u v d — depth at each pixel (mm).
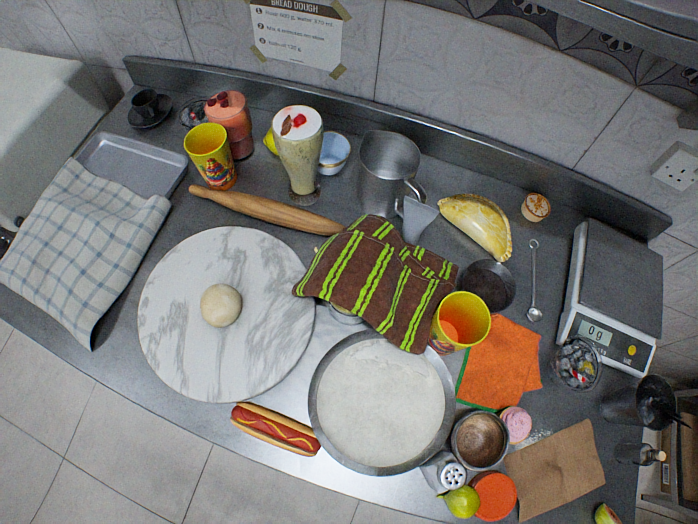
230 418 533
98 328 598
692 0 209
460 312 580
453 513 474
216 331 575
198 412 553
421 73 641
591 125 586
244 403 540
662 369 1381
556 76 535
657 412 444
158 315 580
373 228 597
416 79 658
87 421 1285
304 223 662
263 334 577
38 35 818
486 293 633
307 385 581
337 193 734
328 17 591
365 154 661
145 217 657
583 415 568
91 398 1327
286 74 749
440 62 605
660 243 754
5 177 662
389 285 551
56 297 580
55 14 731
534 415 569
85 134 859
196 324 577
